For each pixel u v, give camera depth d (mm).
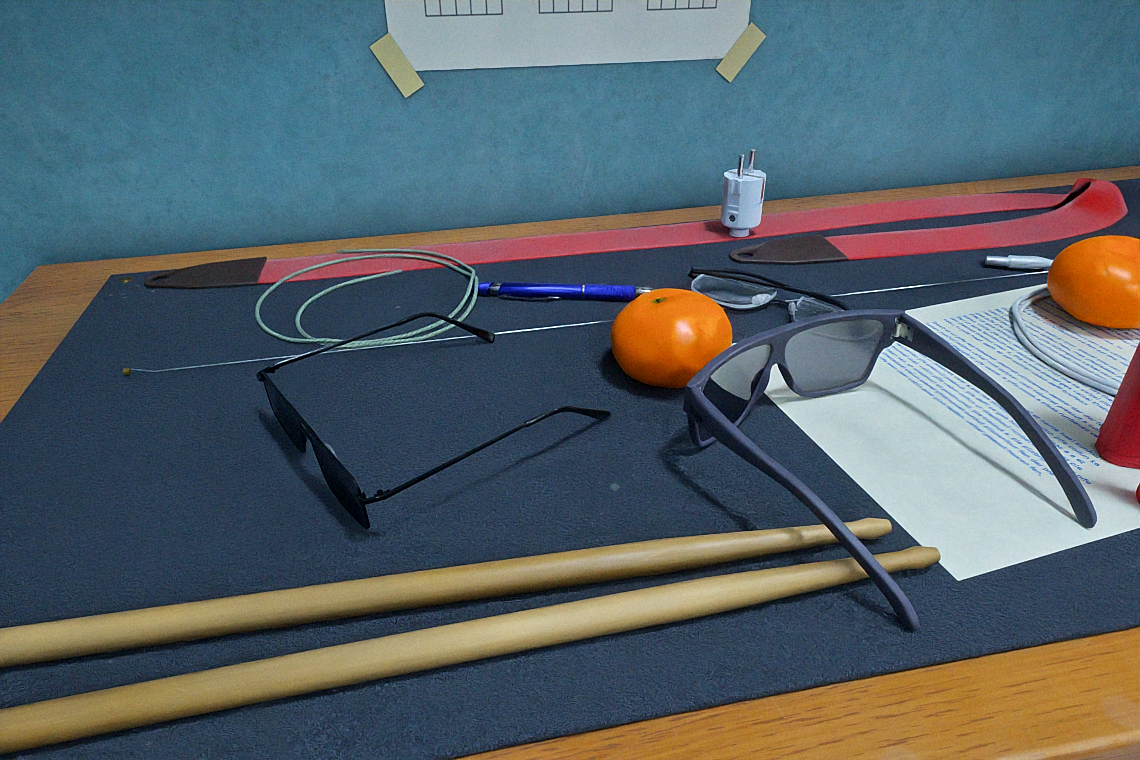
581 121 670
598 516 357
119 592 324
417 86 629
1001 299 537
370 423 425
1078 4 705
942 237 633
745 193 615
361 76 618
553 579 312
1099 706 275
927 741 264
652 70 660
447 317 480
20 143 597
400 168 661
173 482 385
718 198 734
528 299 550
